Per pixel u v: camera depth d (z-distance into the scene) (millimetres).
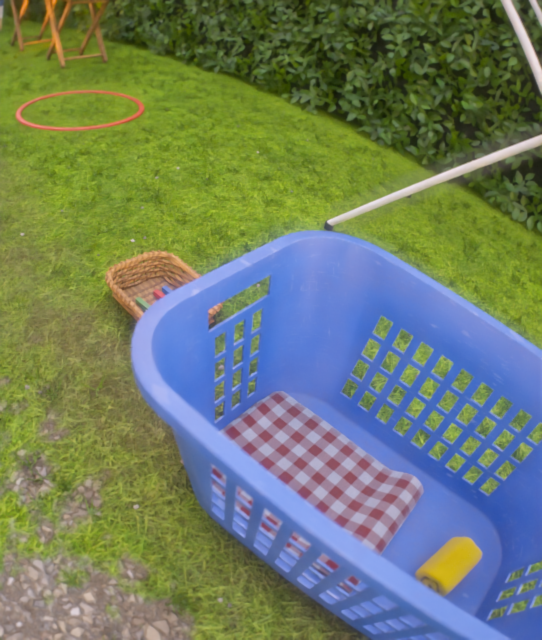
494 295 1116
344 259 639
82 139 1379
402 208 1388
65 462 578
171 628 438
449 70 1518
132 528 530
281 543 429
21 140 1322
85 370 708
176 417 366
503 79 1350
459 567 497
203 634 440
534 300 1145
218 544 538
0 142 1278
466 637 250
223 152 1454
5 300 783
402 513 588
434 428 749
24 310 775
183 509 567
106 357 738
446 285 1101
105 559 488
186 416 368
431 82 1613
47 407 638
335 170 1509
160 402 374
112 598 451
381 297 633
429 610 267
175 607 460
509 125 1441
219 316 865
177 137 1495
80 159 1264
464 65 1425
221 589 491
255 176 1353
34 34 2976
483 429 753
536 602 503
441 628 263
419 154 1717
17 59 2234
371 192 1430
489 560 558
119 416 658
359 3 1577
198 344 528
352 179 1479
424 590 280
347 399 721
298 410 719
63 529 504
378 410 691
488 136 1570
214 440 356
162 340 459
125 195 1141
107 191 1142
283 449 660
